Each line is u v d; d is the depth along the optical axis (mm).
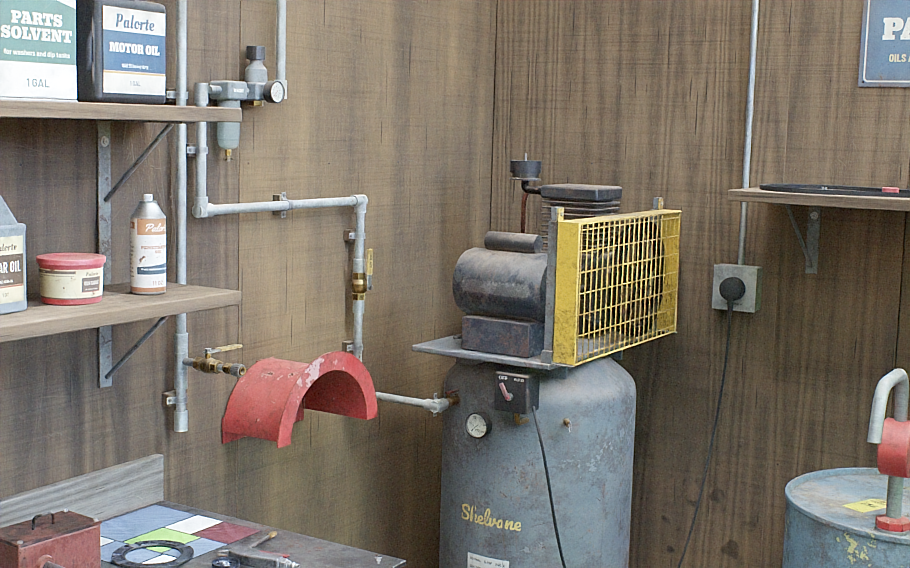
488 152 3761
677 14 3434
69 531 2169
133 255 2370
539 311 2957
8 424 2336
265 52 2782
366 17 3179
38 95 2104
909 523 2699
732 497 3474
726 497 3483
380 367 3371
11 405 2338
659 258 3370
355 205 3140
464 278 3039
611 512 3166
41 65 2103
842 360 3279
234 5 2759
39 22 2092
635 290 3256
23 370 2355
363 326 3286
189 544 2398
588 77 3591
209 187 2742
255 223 2883
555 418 3060
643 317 3236
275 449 3018
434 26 3450
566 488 3087
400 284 3418
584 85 3600
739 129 3370
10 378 2331
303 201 2961
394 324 3410
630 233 3178
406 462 3523
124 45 2249
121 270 2543
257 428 2788
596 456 3109
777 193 2976
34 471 2398
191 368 2744
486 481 3121
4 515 2317
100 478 2512
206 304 2389
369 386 2981
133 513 2575
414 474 3565
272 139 2908
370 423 3354
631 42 3512
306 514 3147
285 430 2722
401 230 3399
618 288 3145
